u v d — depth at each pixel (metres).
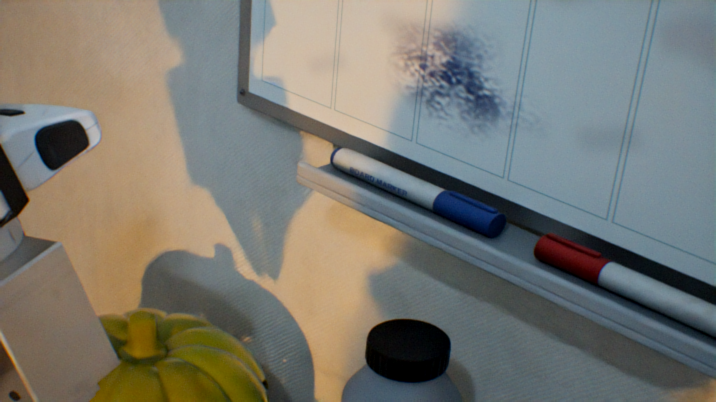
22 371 0.544
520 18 0.654
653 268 0.642
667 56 0.596
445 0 0.688
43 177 0.557
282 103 0.821
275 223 0.889
